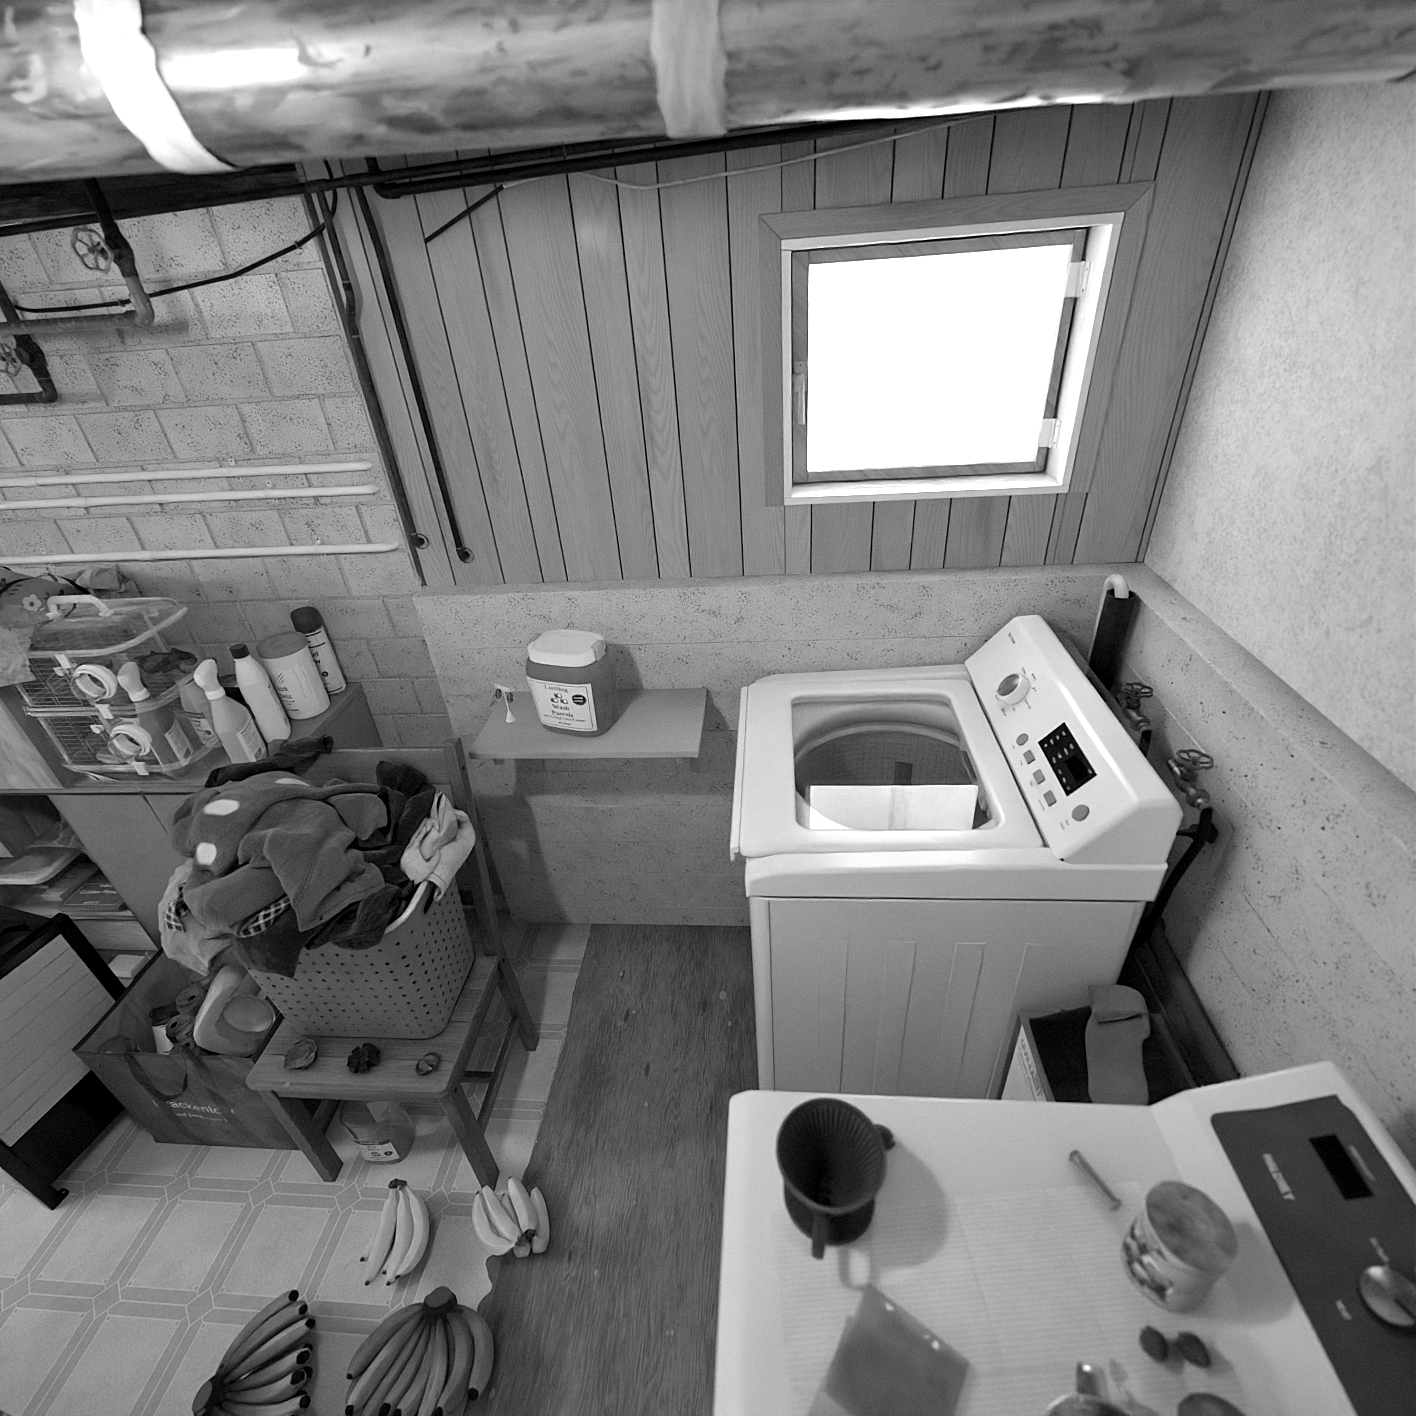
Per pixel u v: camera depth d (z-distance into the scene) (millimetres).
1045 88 558
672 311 1443
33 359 1484
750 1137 883
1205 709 1272
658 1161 1731
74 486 1741
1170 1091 1121
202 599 1881
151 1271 1607
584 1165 1735
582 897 2303
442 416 1589
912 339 1533
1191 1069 1332
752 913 1297
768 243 1361
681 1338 1446
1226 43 522
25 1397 1436
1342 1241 697
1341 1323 659
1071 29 518
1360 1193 714
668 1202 1655
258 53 561
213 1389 1352
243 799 1349
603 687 1628
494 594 1747
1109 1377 678
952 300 1489
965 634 1705
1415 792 948
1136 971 1533
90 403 1626
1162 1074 1147
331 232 1362
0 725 1559
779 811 1337
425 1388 1357
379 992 1442
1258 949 1139
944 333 1522
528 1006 2117
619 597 1723
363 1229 1649
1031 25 517
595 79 559
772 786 1401
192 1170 1786
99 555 1808
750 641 1760
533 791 2077
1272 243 1202
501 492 1672
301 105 585
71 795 1681
